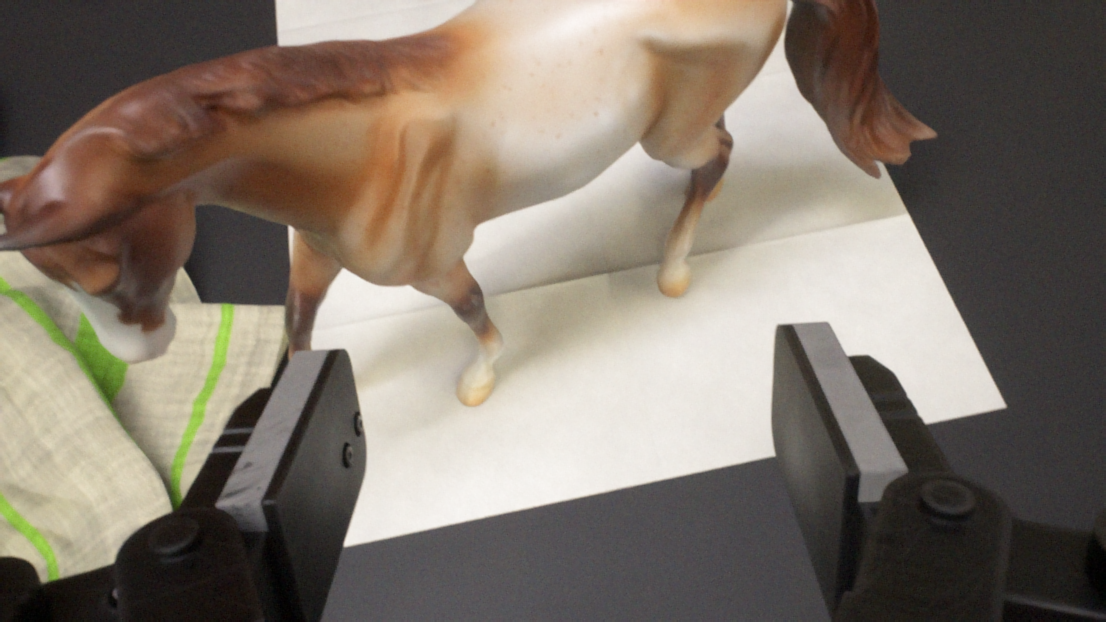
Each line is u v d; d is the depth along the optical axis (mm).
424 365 298
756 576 258
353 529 271
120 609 88
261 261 324
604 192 331
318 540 117
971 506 91
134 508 259
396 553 267
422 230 205
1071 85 346
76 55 385
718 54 209
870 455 103
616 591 258
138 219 160
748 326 299
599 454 279
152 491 262
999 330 294
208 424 280
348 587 262
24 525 262
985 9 369
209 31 388
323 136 178
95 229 153
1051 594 89
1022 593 89
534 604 257
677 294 301
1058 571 91
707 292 307
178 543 93
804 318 300
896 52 360
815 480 115
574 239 321
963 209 319
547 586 259
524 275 314
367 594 261
